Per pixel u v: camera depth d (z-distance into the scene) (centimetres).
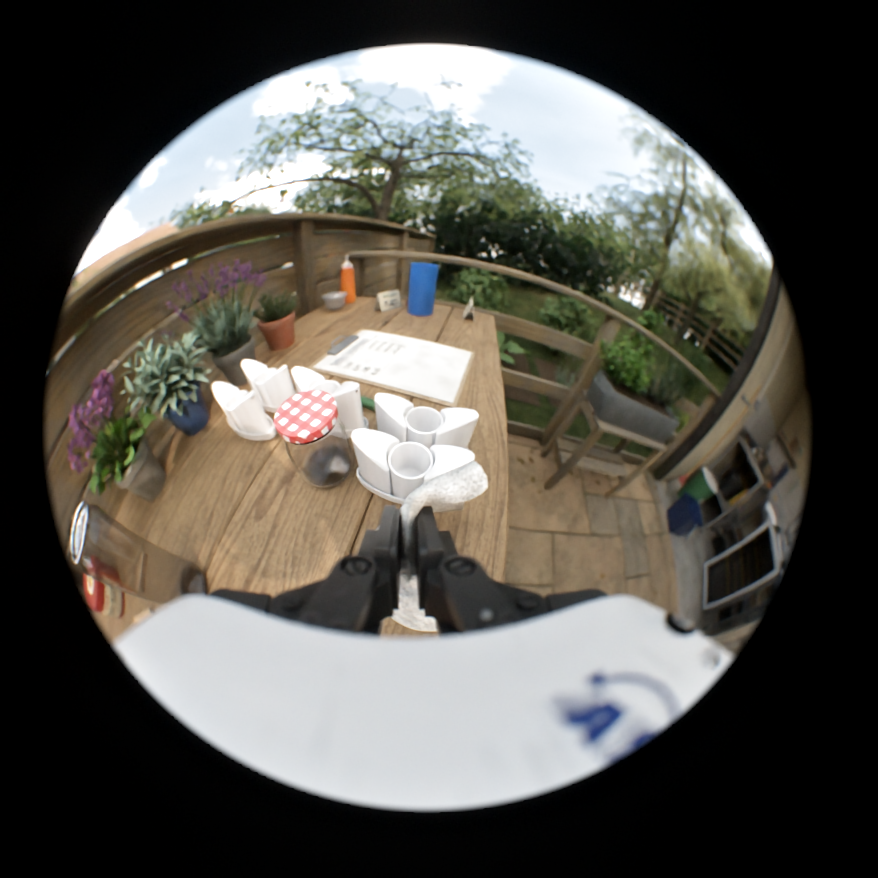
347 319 61.4
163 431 28.2
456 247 440.7
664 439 72.8
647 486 120.8
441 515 23.7
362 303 74.6
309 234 53.2
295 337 51.6
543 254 395.7
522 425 138.5
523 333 95.5
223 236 25.7
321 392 21.0
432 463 21.2
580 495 115.2
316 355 44.9
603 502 111.6
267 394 29.1
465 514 24.0
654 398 72.1
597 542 92.7
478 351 52.4
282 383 27.7
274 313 40.3
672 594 54.2
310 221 49.6
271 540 18.5
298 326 57.3
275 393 28.6
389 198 204.3
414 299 63.1
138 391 12.9
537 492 115.2
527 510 107.7
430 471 19.8
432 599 5.2
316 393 20.9
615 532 96.2
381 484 22.3
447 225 356.6
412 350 48.0
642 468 86.1
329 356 43.9
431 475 19.4
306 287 66.9
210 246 23.8
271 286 53.8
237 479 22.5
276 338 43.1
